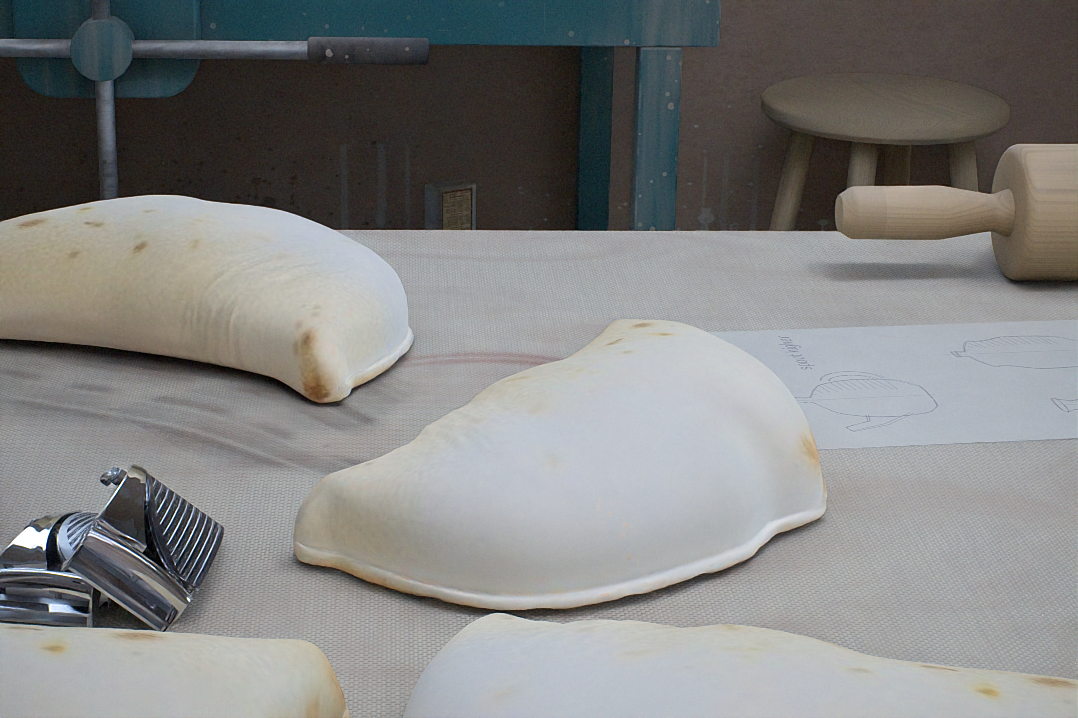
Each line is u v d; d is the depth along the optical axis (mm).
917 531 763
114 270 914
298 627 679
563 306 1008
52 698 529
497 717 537
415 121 2994
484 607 688
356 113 2985
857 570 730
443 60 2969
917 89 2814
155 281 903
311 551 717
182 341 902
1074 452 840
